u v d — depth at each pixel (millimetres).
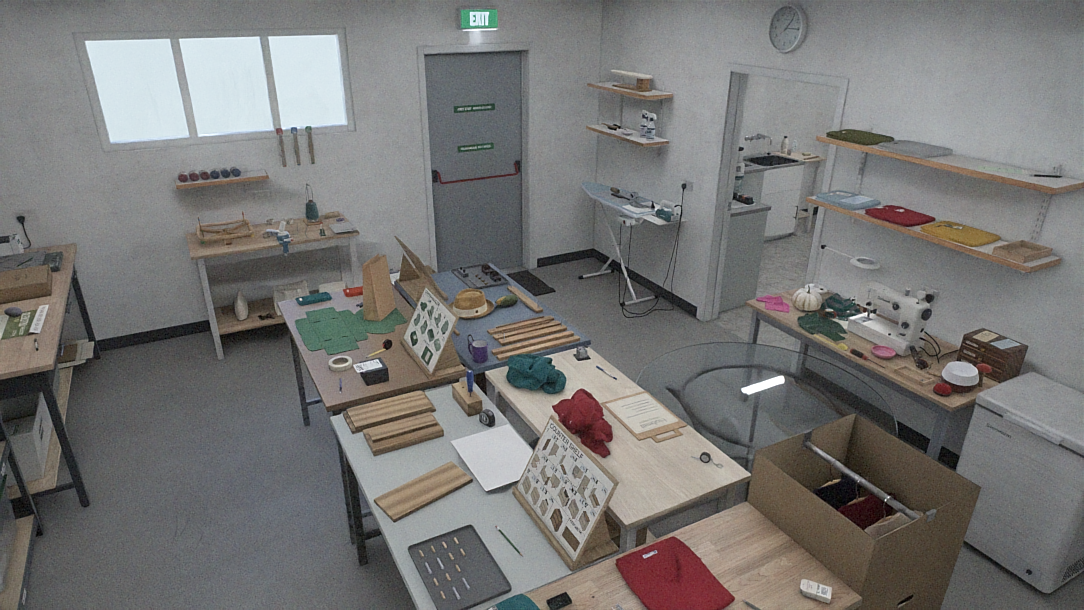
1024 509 3233
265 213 5591
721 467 2688
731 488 2685
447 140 6207
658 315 6041
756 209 5854
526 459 2789
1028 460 3173
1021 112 3435
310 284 5987
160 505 3802
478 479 2674
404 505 2551
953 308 3942
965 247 3530
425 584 2213
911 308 3748
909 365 3738
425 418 3009
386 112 5752
